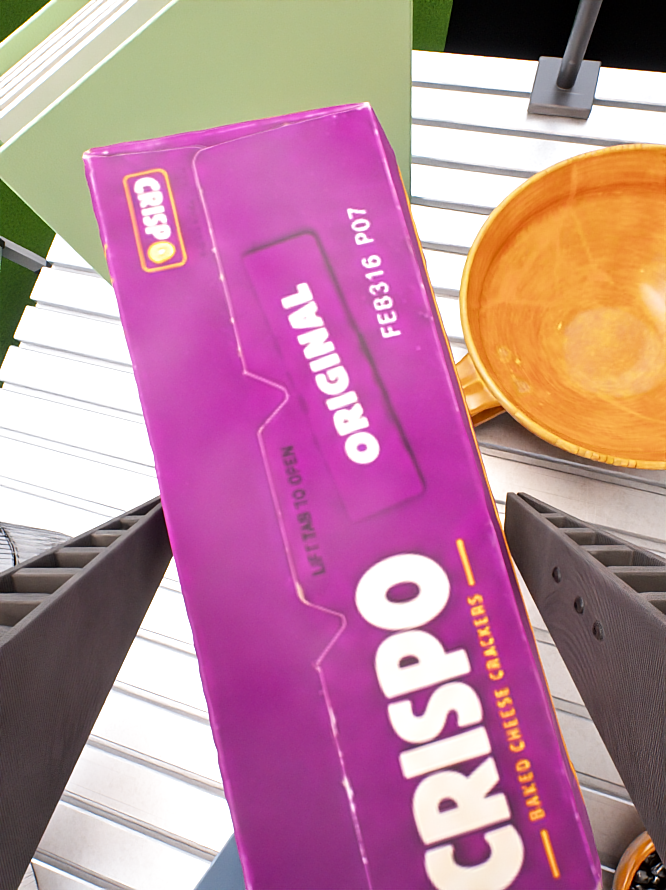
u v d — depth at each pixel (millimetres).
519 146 560
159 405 106
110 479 535
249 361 108
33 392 584
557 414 450
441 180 563
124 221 112
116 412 565
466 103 581
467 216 549
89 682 82
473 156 565
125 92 258
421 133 580
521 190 442
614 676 76
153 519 111
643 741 69
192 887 440
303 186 114
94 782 470
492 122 571
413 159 579
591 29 496
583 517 466
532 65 581
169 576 504
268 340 109
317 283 111
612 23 1449
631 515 461
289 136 116
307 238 113
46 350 594
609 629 77
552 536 98
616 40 1435
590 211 477
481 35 1498
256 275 111
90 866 455
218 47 275
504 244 468
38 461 550
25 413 565
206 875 261
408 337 111
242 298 110
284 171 115
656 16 1436
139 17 266
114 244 111
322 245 113
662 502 460
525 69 581
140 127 276
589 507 468
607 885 403
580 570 86
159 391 106
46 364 576
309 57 319
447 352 116
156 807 458
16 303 1499
